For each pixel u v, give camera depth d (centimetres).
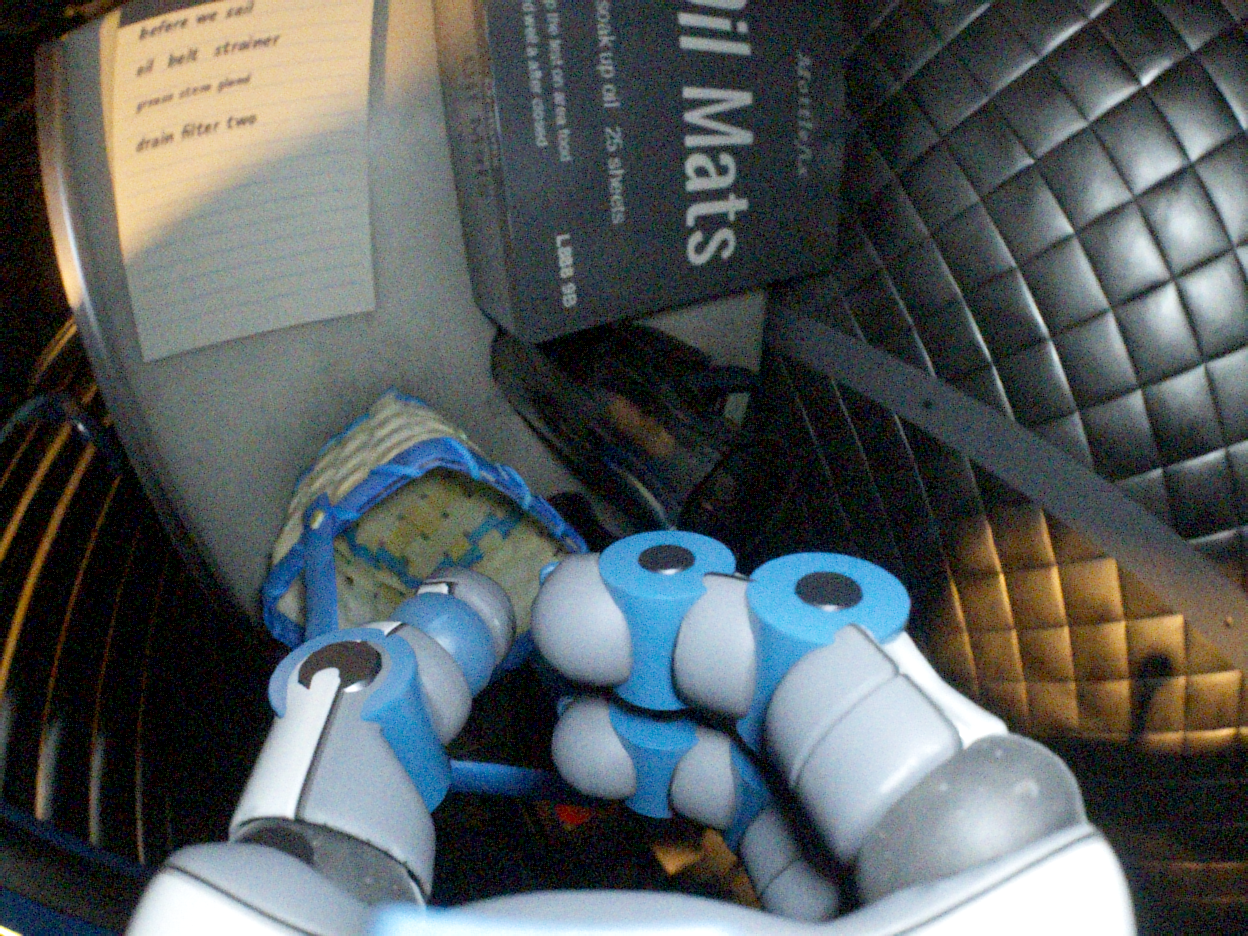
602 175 23.2
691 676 6.9
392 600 35.3
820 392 45.9
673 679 7.5
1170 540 19.6
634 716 8.9
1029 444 28.7
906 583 42.6
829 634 5.8
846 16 27.3
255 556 32.5
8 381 61.1
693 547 8.4
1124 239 18.1
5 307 54.5
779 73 24.2
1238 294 12.0
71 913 8.9
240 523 30.8
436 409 34.9
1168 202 14.4
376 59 21.4
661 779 8.4
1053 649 29.4
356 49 20.0
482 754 42.3
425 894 5.5
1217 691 15.6
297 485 29.2
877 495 43.3
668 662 7.4
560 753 8.8
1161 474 19.8
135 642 31.0
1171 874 15.5
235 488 29.5
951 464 35.4
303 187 22.8
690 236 27.5
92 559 30.2
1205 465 16.7
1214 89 7.7
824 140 28.3
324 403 30.5
